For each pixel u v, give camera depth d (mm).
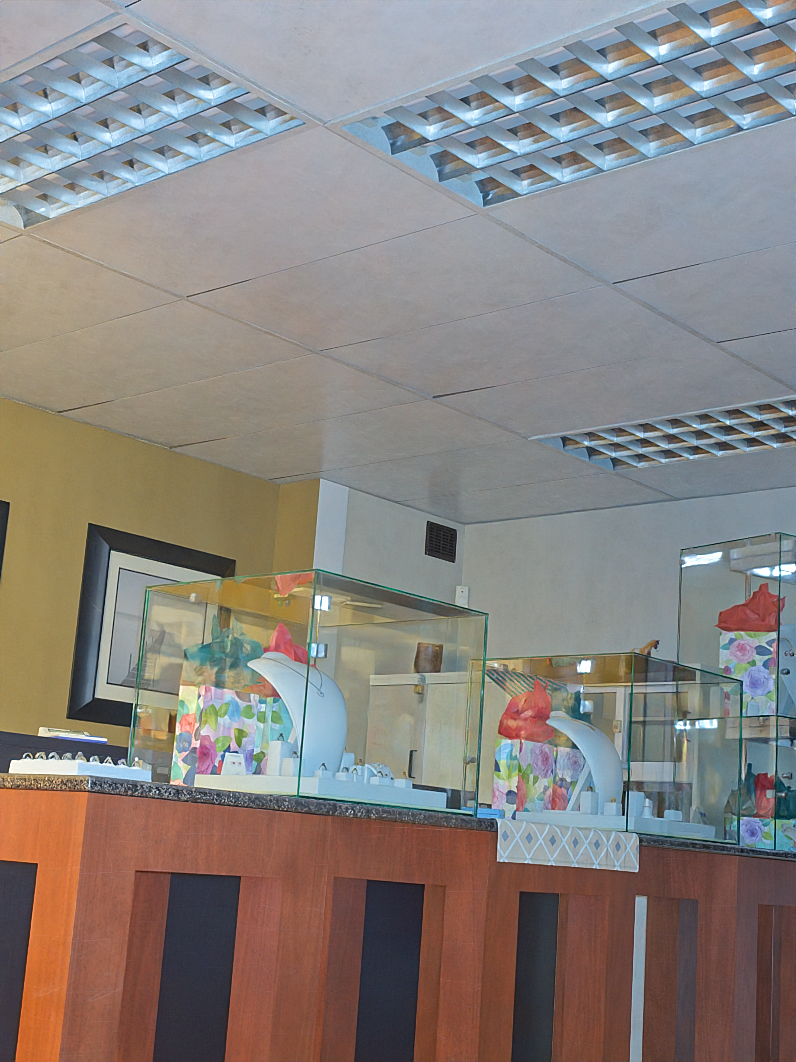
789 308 4577
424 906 4151
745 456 6189
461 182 3984
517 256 4336
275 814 2968
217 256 4489
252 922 3000
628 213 4000
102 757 4387
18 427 6146
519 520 7570
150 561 6551
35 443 6200
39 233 4417
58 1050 2559
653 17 3175
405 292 4667
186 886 4574
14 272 4734
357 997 3765
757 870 4323
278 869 2961
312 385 5659
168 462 6713
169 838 2769
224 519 6929
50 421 6265
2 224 4356
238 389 5772
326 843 3064
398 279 4567
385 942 5193
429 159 3893
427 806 3372
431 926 4121
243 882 3039
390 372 5455
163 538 6654
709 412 5626
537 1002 5786
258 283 4681
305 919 3003
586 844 3709
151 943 3311
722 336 4863
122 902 2679
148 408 6110
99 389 5902
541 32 3167
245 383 5692
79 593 6297
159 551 6597
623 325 4817
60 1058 2557
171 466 6724
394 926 5233
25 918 4151
